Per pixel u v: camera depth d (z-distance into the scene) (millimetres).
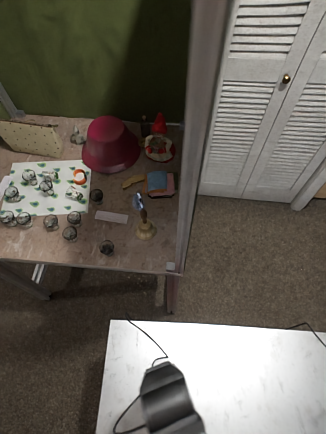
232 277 1797
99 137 1093
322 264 1824
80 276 1828
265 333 907
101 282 1805
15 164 1200
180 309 1714
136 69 1075
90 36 998
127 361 881
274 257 1853
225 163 1738
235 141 1574
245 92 1310
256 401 827
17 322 1711
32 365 1603
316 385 844
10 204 1107
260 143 1554
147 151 1147
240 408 820
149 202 1097
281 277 1791
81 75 1126
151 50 1011
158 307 1723
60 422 1483
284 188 1884
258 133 1495
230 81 1267
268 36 1098
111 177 1159
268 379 851
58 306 1745
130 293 1767
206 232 1948
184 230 671
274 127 1448
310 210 2007
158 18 923
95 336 1659
